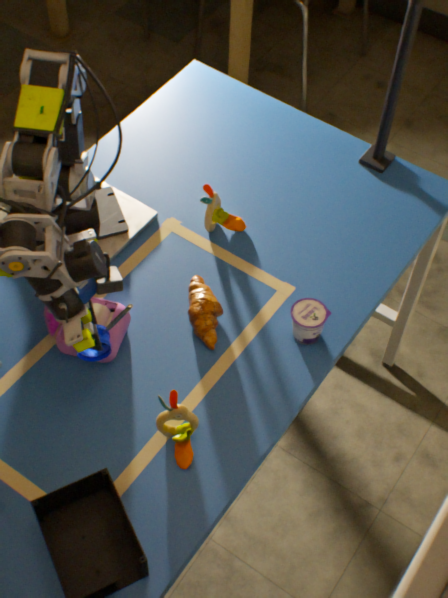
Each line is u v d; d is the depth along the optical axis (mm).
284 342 1547
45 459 1394
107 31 3226
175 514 1343
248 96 1959
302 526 2067
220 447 1415
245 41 2666
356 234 1711
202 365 1512
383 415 2258
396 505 2108
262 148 1856
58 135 1329
